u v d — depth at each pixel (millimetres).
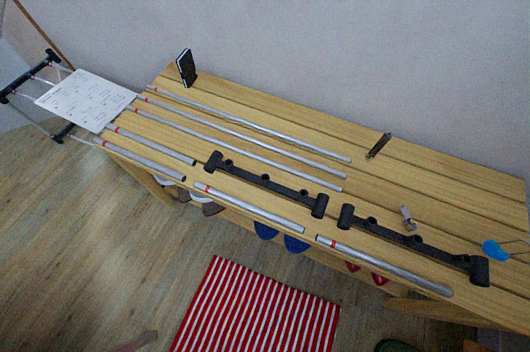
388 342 724
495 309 401
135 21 635
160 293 801
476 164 534
